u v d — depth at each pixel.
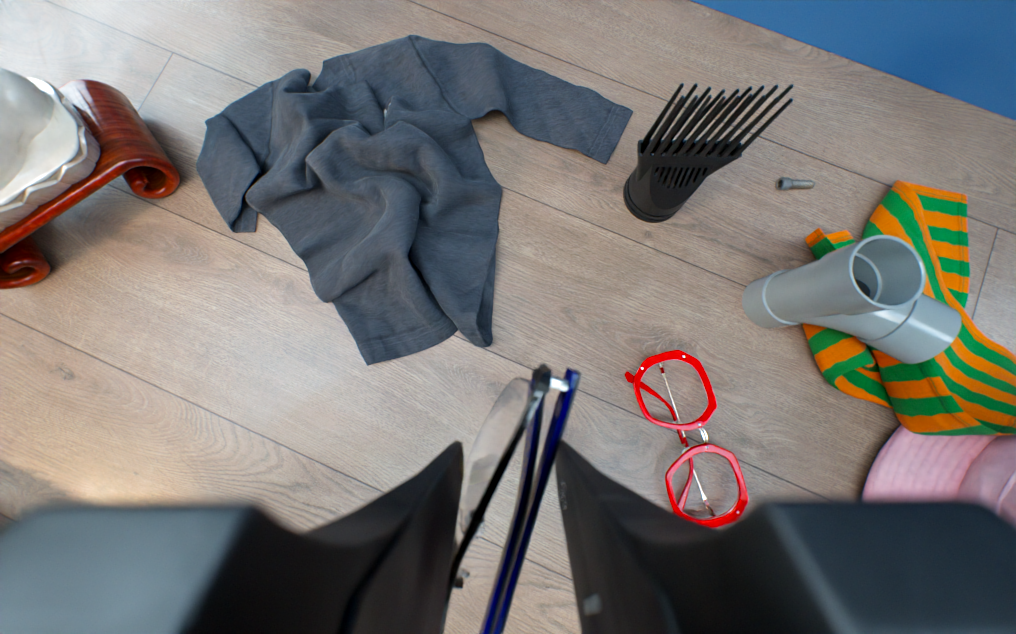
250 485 0.353
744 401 0.361
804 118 0.397
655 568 0.056
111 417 0.361
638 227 0.383
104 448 0.357
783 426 0.357
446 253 0.364
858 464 0.353
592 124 0.391
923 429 0.323
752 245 0.380
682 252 0.379
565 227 0.383
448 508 0.113
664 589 0.053
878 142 0.394
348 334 0.370
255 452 0.356
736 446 0.355
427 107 0.393
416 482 0.096
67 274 0.379
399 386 0.364
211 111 0.401
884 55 0.389
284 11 0.416
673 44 0.409
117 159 0.336
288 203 0.383
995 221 0.382
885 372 0.336
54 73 0.408
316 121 0.357
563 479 0.123
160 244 0.383
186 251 0.382
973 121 0.396
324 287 0.363
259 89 0.402
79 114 0.333
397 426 0.359
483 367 0.366
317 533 0.065
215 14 0.416
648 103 0.400
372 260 0.343
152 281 0.378
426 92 0.390
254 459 0.356
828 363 0.342
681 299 0.373
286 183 0.357
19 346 0.370
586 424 0.358
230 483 0.353
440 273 0.359
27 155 0.310
